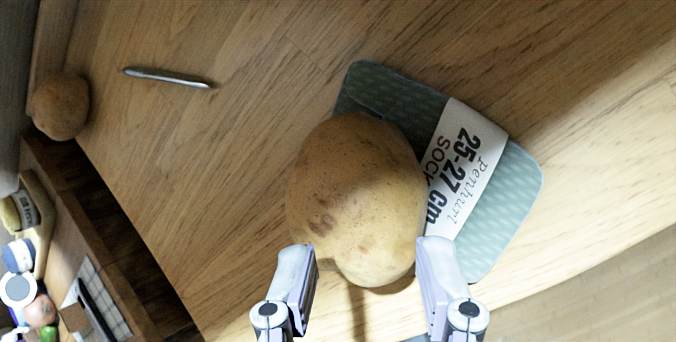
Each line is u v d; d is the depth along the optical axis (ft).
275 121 0.670
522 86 0.194
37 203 1.563
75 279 1.716
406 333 0.642
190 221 1.099
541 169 0.247
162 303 1.528
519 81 0.194
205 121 0.832
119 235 1.553
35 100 1.110
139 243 1.576
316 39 0.474
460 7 0.195
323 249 0.452
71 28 1.022
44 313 2.306
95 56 1.022
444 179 0.385
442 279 0.230
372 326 0.715
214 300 1.194
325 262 0.470
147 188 1.198
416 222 0.362
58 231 1.696
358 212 0.377
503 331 1.990
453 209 0.395
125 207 1.379
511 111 0.246
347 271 0.462
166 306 1.530
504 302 0.415
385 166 0.341
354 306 0.737
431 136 0.371
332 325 0.819
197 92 0.795
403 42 0.343
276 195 0.780
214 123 0.813
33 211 1.612
